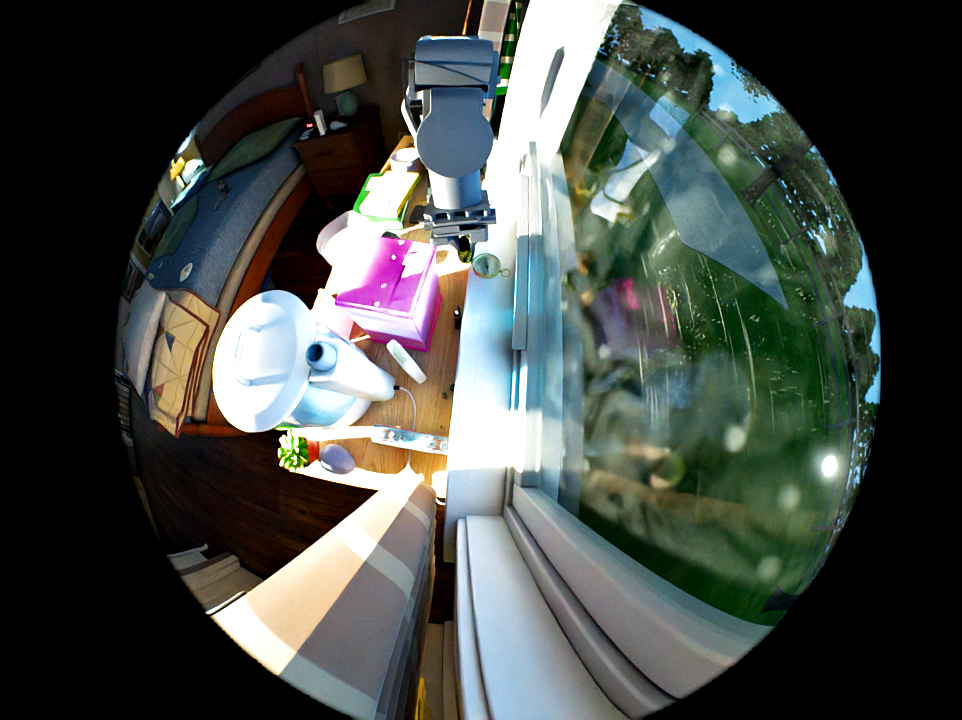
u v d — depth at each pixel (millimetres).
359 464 429
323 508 943
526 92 377
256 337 220
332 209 1364
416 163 598
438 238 241
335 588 78
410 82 119
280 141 735
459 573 172
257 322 224
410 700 54
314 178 1048
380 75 705
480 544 224
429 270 373
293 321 234
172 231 494
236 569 604
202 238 556
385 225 554
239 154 578
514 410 343
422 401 482
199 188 578
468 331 376
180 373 460
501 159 505
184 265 510
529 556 185
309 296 1193
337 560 98
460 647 85
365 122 866
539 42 236
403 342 470
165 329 381
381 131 1091
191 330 512
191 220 548
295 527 876
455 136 128
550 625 103
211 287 625
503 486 328
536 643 86
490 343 378
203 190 607
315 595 64
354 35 345
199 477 754
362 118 859
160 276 447
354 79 585
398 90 836
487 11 144
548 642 86
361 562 112
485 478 327
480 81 121
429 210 234
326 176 1058
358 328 496
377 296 324
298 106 685
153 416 300
